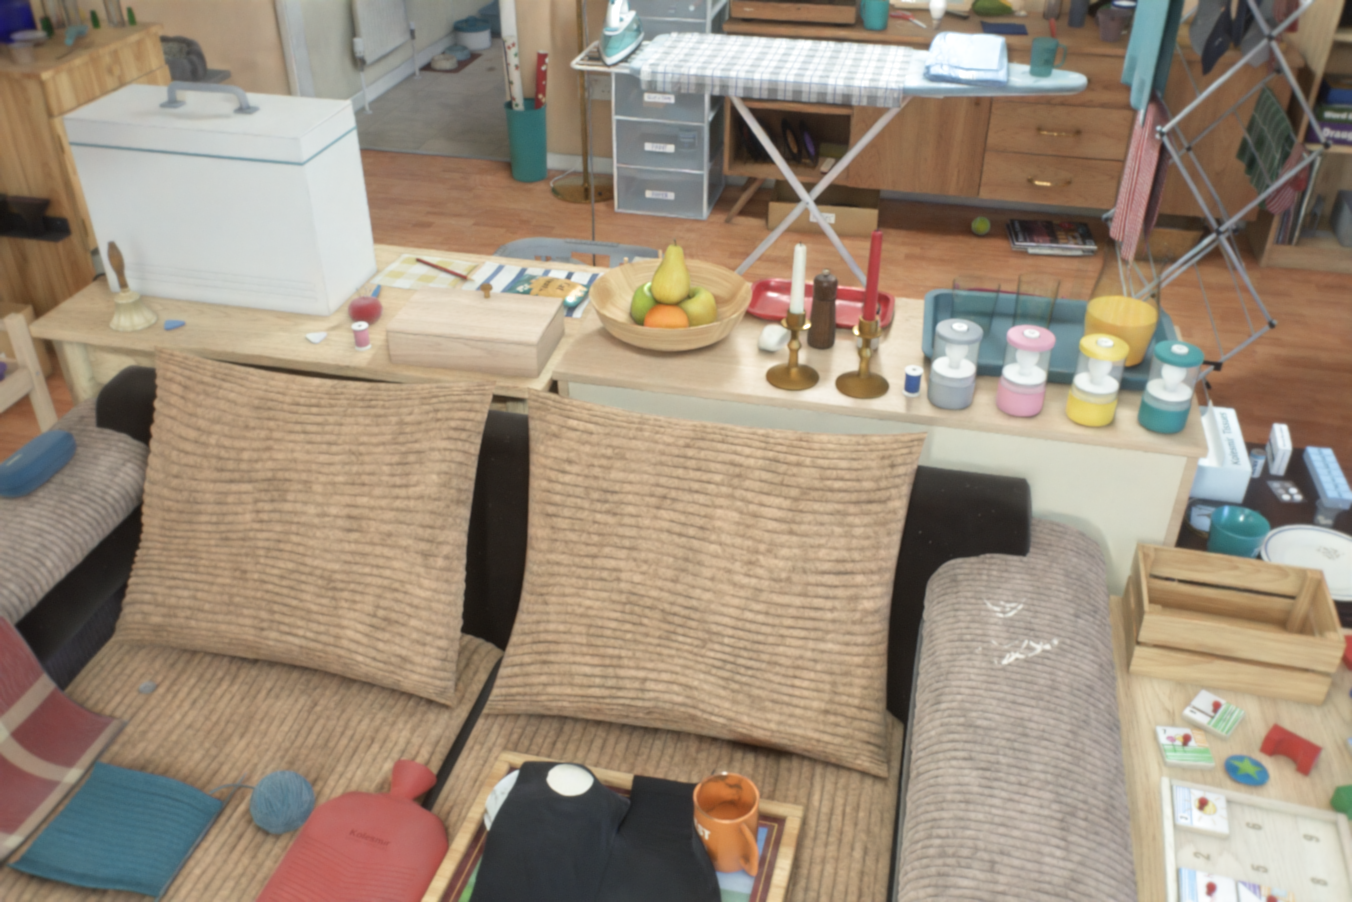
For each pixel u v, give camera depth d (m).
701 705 1.664
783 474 1.699
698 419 1.993
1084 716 1.519
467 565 1.992
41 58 3.287
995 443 1.890
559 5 4.654
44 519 1.857
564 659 1.711
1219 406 3.429
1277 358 3.668
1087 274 4.169
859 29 4.042
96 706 1.812
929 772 1.463
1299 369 3.611
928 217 4.594
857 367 2.019
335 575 1.781
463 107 5.715
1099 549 1.841
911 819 1.425
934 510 1.789
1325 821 1.570
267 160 2.106
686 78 3.034
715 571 1.682
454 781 1.712
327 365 2.111
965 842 1.350
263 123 2.127
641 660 1.668
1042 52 3.914
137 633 1.899
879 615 1.700
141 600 1.880
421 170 5.005
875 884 1.568
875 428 1.925
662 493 1.713
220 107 2.203
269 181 2.129
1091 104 3.965
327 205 2.197
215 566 1.825
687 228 4.499
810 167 4.417
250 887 1.548
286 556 1.791
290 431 1.822
